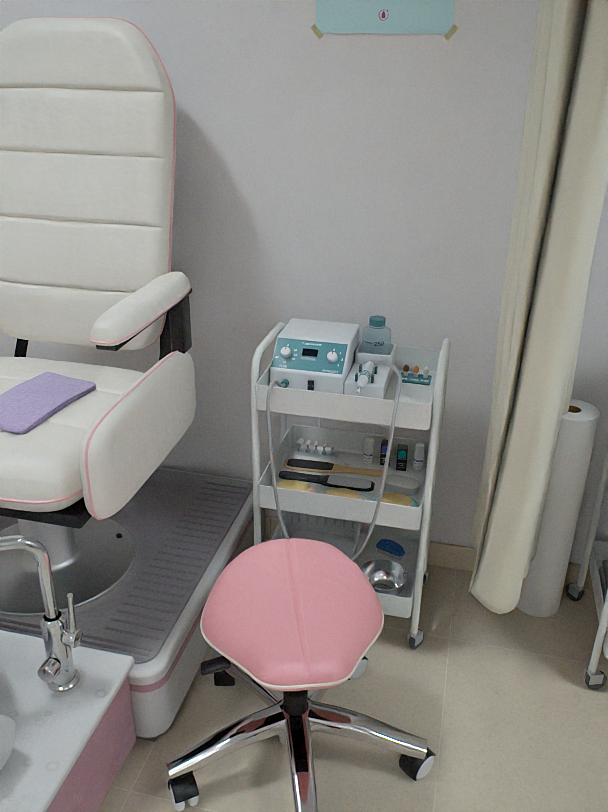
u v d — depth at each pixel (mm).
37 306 1742
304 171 1780
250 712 1676
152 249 1633
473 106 1631
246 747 1592
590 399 1848
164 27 1717
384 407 1551
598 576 1829
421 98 1650
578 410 1775
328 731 1497
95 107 1611
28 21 1622
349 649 1319
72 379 1648
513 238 1526
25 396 1556
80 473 1360
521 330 1415
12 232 1704
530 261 1351
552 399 1424
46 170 1663
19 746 1272
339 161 1750
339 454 1968
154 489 2106
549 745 1606
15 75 1638
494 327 1830
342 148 1736
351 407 1569
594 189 1240
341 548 2009
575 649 1864
